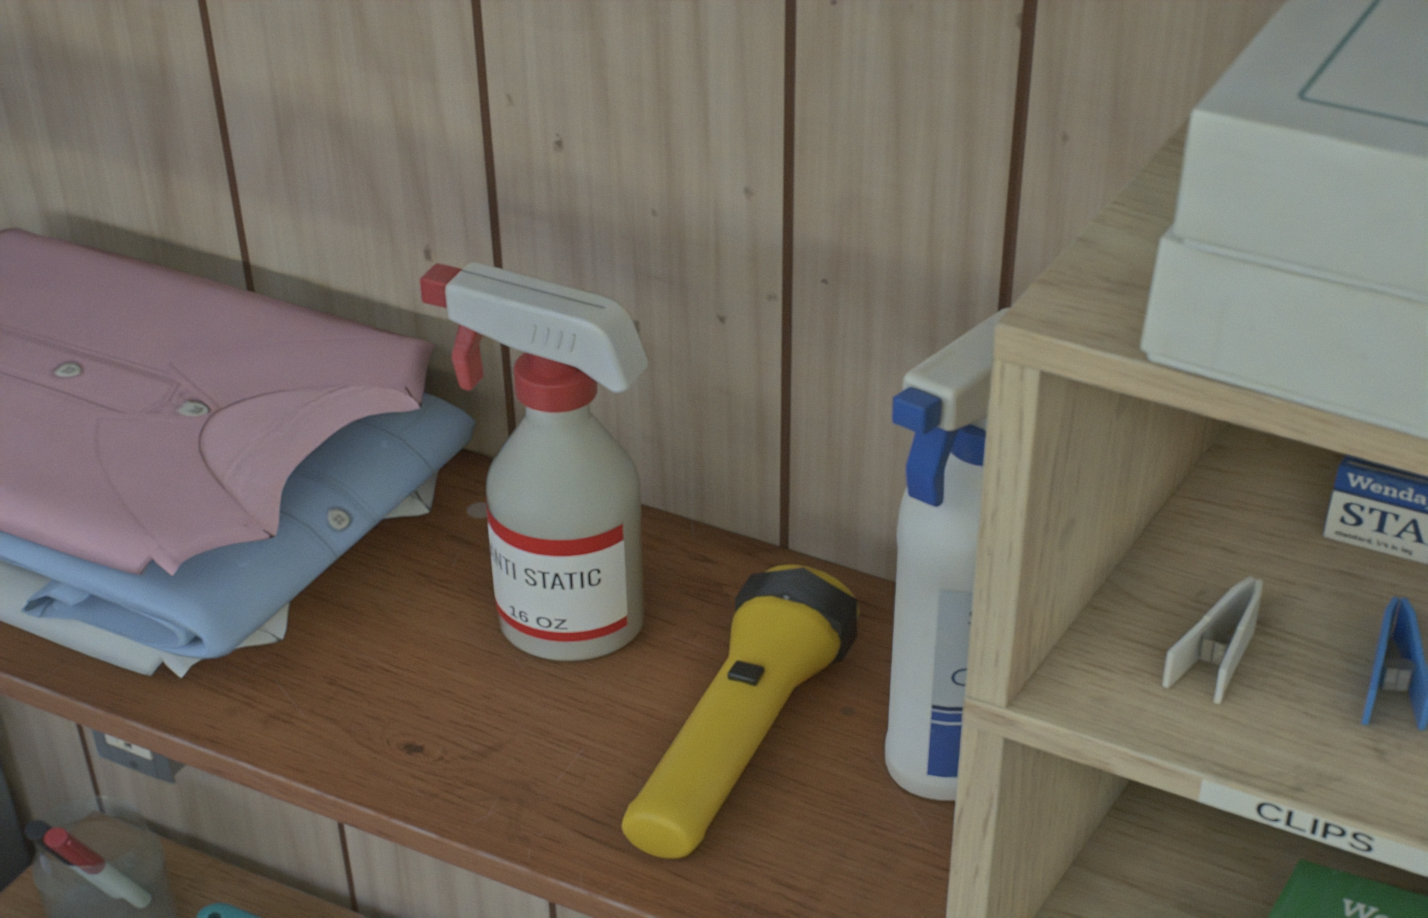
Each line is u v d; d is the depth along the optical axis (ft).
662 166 4.043
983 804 3.350
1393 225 2.484
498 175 4.221
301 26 4.213
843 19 3.702
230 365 4.341
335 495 4.274
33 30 4.522
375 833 4.025
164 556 3.970
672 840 3.850
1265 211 2.538
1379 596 3.368
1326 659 3.277
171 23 4.350
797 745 4.093
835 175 3.893
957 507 3.614
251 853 5.991
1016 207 3.779
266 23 4.246
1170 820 3.887
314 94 4.299
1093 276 2.888
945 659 3.773
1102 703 3.221
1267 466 3.582
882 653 4.256
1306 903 3.584
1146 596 3.375
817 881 3.869
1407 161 2.433
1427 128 2.467
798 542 4.449
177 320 4.446
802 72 3.797
